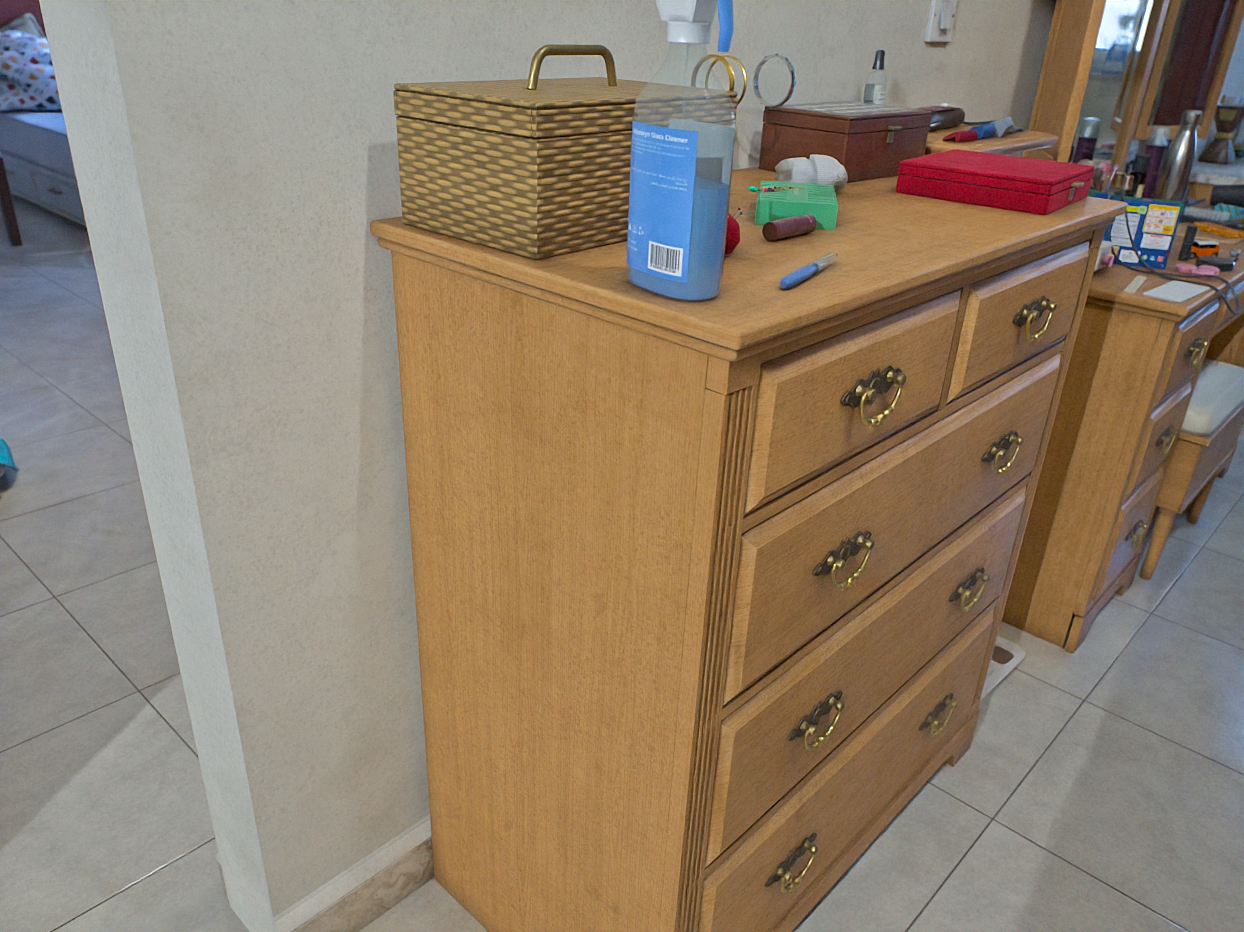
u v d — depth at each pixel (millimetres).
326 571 1100
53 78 5369
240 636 1043
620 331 798
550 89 925
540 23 1065
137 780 1569
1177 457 2129
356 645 1173
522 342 892
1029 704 1842
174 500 996
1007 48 1946
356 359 1034
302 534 1058
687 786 924
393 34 939
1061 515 1925
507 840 1217
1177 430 1929
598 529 898
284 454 1007
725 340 704
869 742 1275
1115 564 2003
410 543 1183
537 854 1174
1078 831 1556
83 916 1337
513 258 862
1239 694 1897
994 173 1190
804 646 1025
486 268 872
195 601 1050
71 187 4844
